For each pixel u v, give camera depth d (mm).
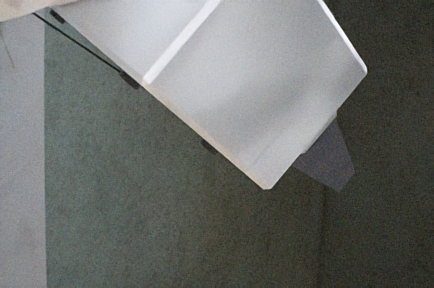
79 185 1103
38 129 1016
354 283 1581
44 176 1055
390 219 1528
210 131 275
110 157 1139
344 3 1498
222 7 247
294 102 297
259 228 1434
